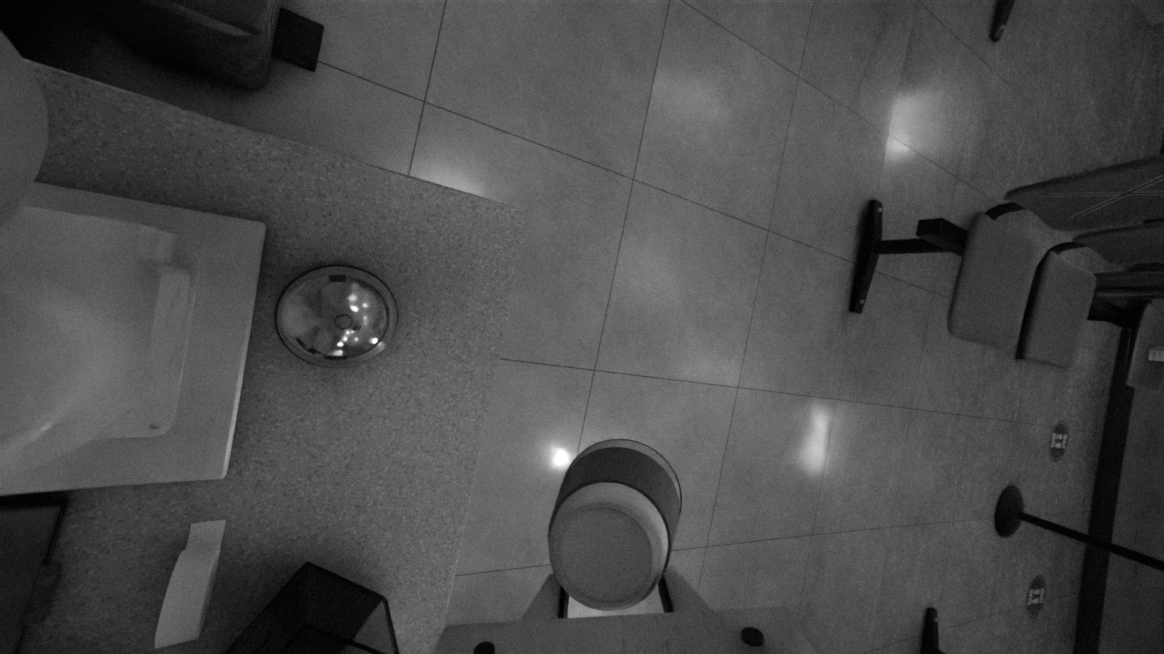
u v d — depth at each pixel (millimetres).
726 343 1627
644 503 186
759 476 1767
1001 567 2877
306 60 935
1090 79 2909
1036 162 2689
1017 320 1683
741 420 1694
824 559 2011
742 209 1614
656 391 1492
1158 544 3294
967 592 2683
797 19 1672
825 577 2024
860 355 2026
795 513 1891
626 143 1366
